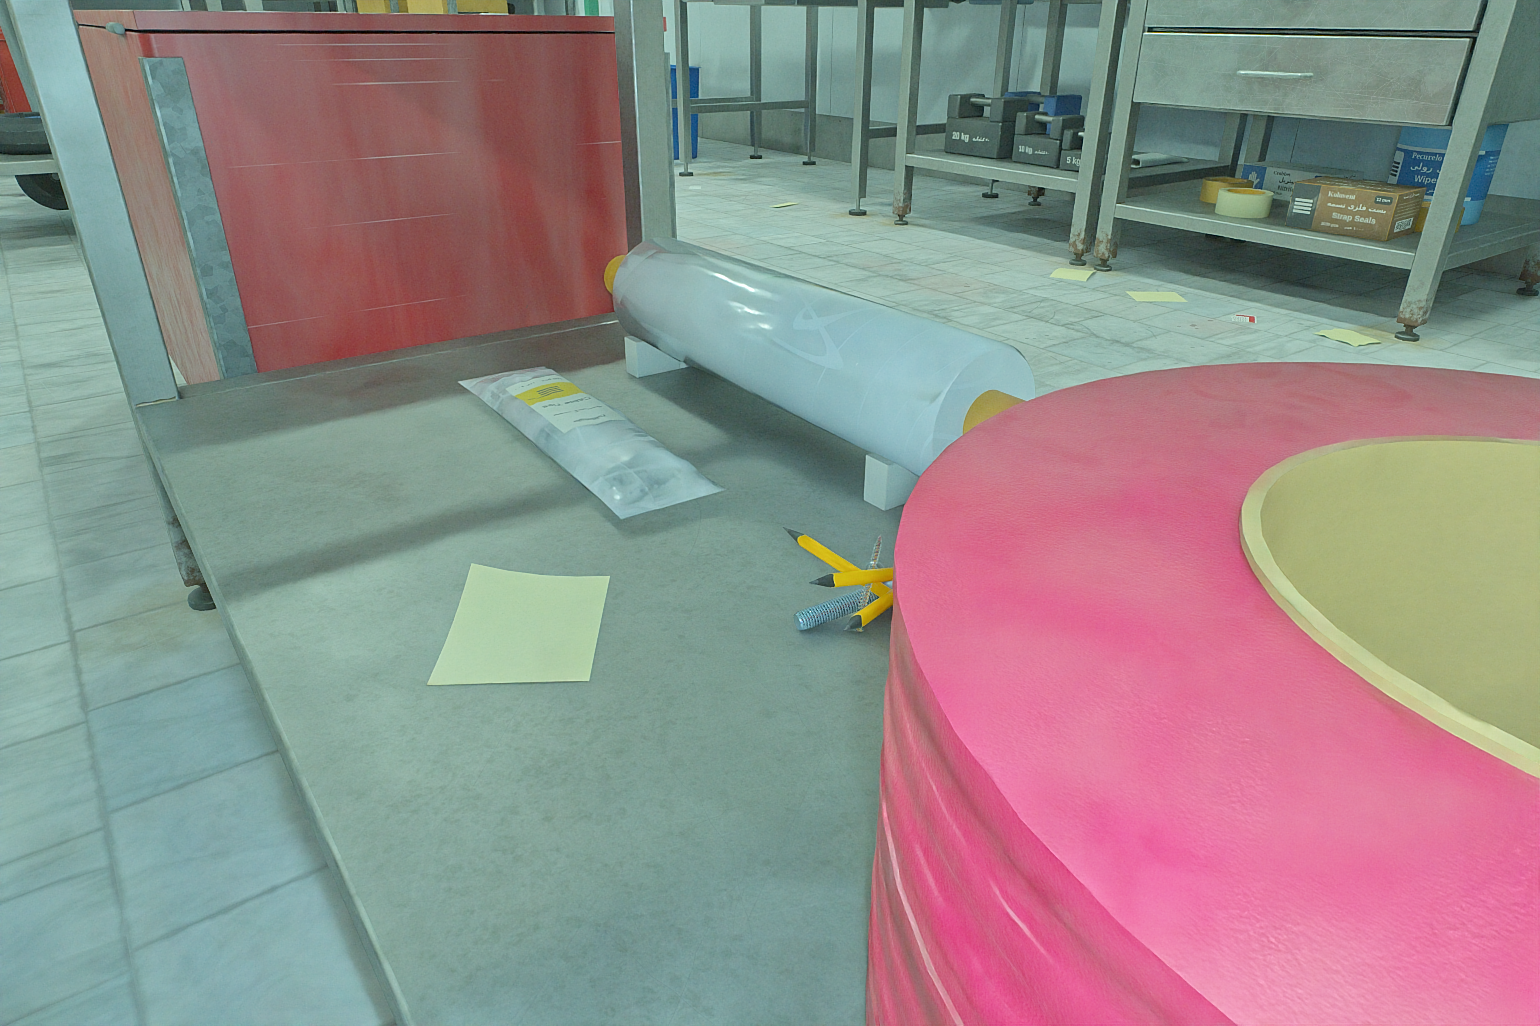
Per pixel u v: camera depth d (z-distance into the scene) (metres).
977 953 0.208
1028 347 1.807
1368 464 0.336
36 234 2.636
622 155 1.114
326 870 0.686
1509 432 0.352
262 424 0.845
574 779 0.455
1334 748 0.197
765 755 0.471
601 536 0.668
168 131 0.899
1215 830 0.177
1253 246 2.652
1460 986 0.148
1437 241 1.781
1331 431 0.351
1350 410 0.371
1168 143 2.972
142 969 0.613
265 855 0.697
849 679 0.526
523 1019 0.346
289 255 0.998
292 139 0.962
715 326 0.839
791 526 0.684
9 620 0.963
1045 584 0.254
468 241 1.102
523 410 0.818
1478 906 0.162
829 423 0.754
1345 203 1.953
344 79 0.971
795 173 3.829
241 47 0.911
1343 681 0.217
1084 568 0.261
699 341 0.863
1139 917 0.160
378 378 0.955
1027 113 2.578
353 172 1.006
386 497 0.719
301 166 0.975
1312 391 0.390
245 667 0.551
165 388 0.890
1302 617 0.236
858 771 0.462
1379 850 0.173
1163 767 0.192
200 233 0.942
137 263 0.843
